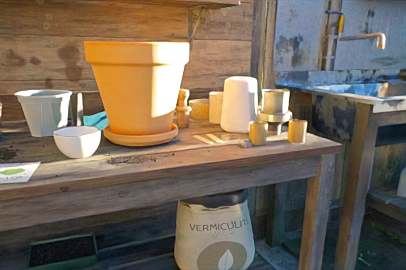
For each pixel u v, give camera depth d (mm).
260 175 920
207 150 910
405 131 1450
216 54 1503
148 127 911
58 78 1270
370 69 2027
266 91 1027
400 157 2379
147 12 1335
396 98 1275
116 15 1292
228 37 1504
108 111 918
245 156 865
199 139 1008
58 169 755
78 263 1231
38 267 1174
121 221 1533
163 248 1379
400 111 1337
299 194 2072
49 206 711
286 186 2008
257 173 914
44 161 805
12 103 1202
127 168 768
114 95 873
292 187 2037
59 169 755
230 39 1510
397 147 2326
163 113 919
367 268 1737
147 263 1284
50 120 1007
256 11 1626
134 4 1308
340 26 1741
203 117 1302
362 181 1351
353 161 1350
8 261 1284
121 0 1206
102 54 820
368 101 1252
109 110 911
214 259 1154
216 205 1113
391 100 1263
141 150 902
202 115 1302
